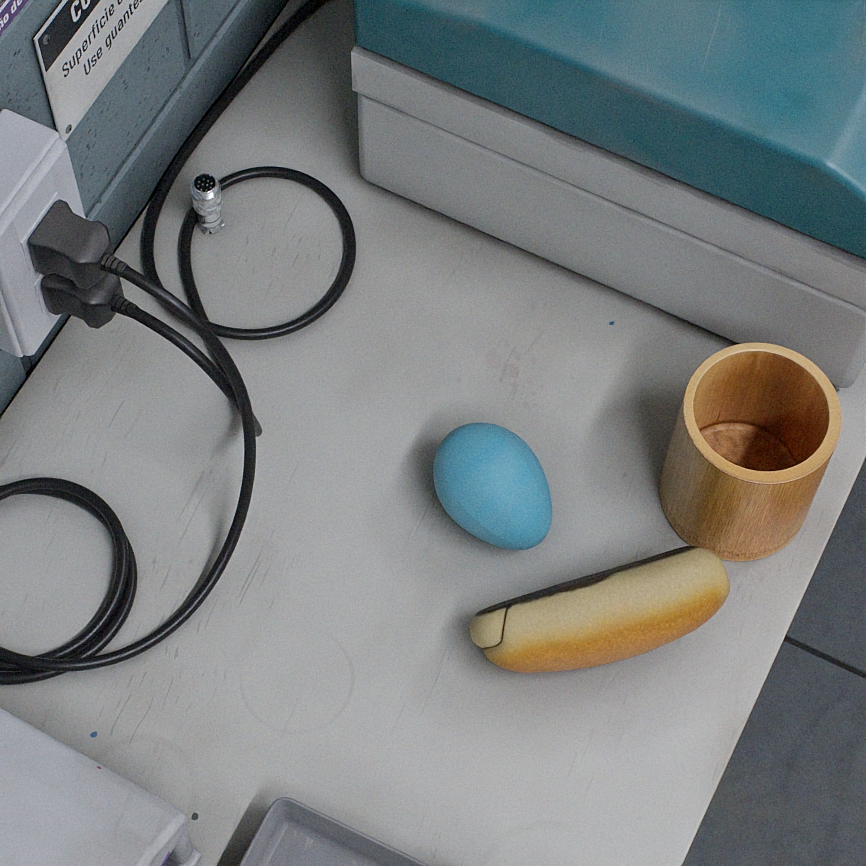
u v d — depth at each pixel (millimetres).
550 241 1161
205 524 1110
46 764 949
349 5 1285
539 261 1196
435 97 1096
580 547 1107
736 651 1080
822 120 995
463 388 1154
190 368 1157
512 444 1074
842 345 1105
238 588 1093
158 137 1192
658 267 1129
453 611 1088
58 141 979
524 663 1035
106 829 927
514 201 1144
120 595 1080
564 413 1147
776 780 2028
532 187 1123
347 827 1000
